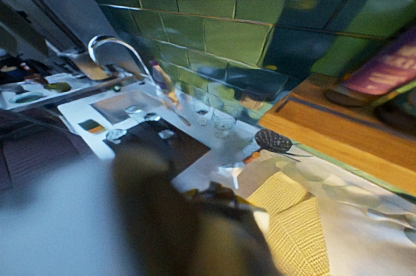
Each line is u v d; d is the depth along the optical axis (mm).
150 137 534
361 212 367
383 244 320
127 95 794
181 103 709
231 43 301
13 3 1587
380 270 289
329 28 190
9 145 1416
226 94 469
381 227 344
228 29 280
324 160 422
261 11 222
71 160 1314
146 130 558
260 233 73
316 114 153
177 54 457
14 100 670
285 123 148
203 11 282
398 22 153
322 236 318
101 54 1115
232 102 487
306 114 153
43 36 774
